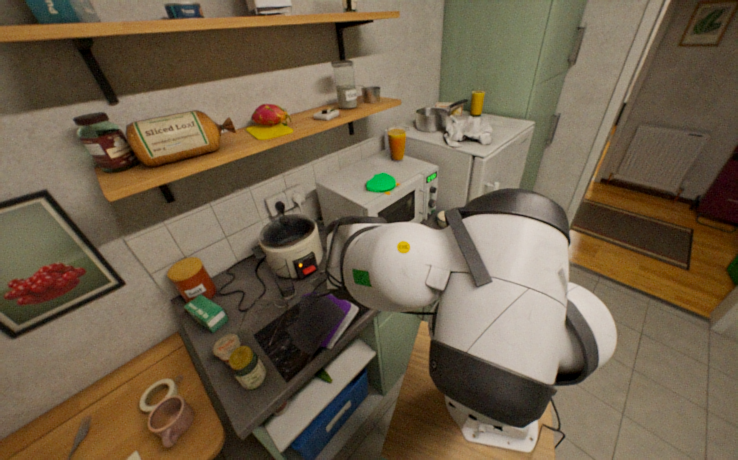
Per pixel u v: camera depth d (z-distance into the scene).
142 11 0.739
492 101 1.596
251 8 0.828
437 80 1.751
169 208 0.947
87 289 0.861
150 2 0.744
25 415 0.868
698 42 2.364
